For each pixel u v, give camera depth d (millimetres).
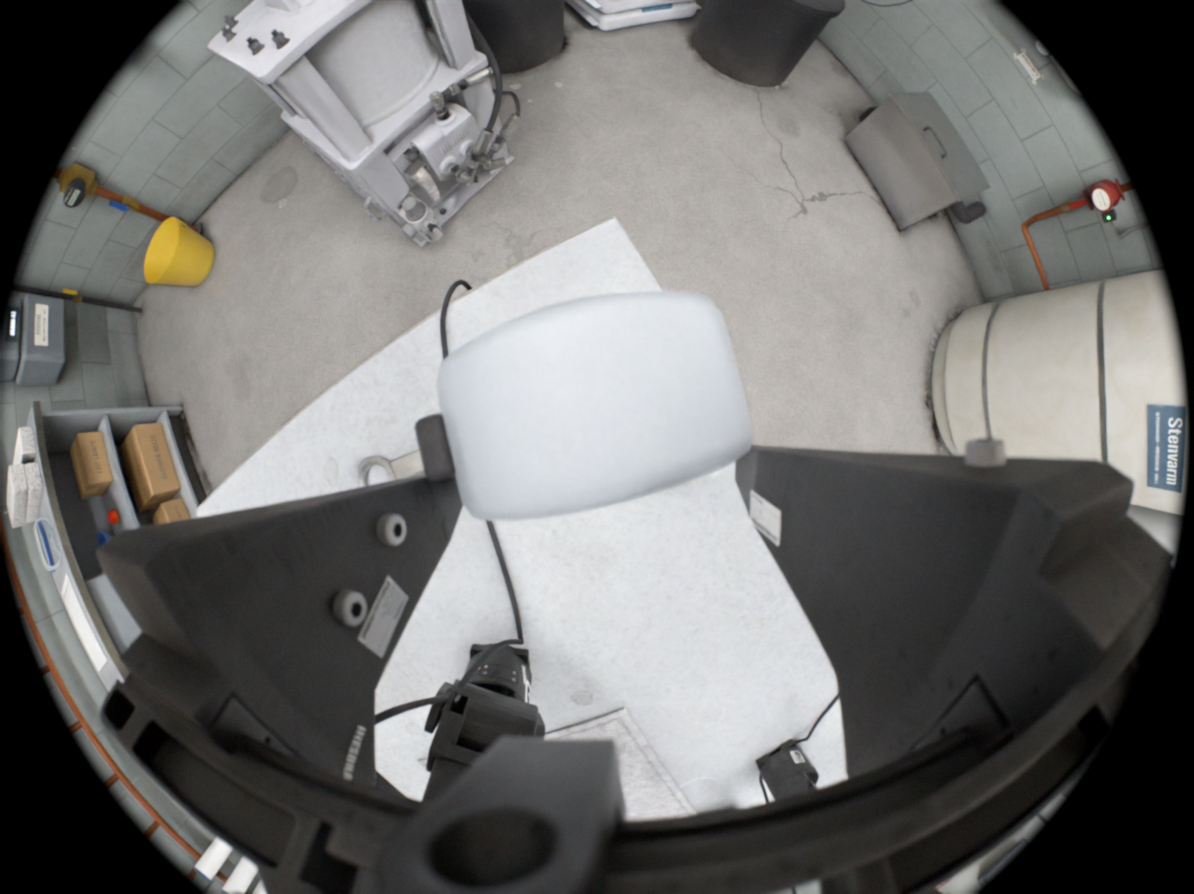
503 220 1141
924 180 922
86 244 551
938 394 1209
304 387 1150
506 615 328
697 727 346
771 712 350
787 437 1228
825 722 357
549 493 64
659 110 1127
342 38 369
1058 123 361
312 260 1116
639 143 1136
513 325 65
